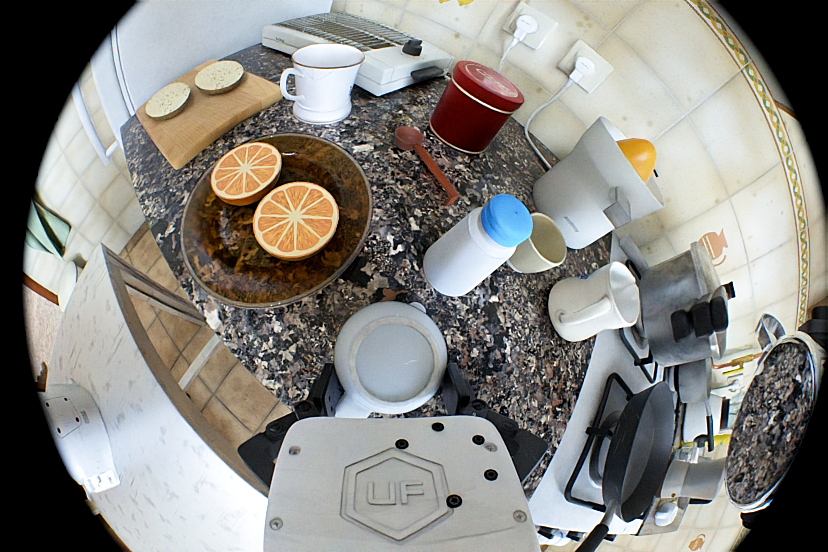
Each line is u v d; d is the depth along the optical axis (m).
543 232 0.281
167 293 0.363
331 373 0.151
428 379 0.154
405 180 0.278
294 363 0.180
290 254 0.170
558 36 0.253
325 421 0.095
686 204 0.312
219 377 0.770
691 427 0.370
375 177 0.264
